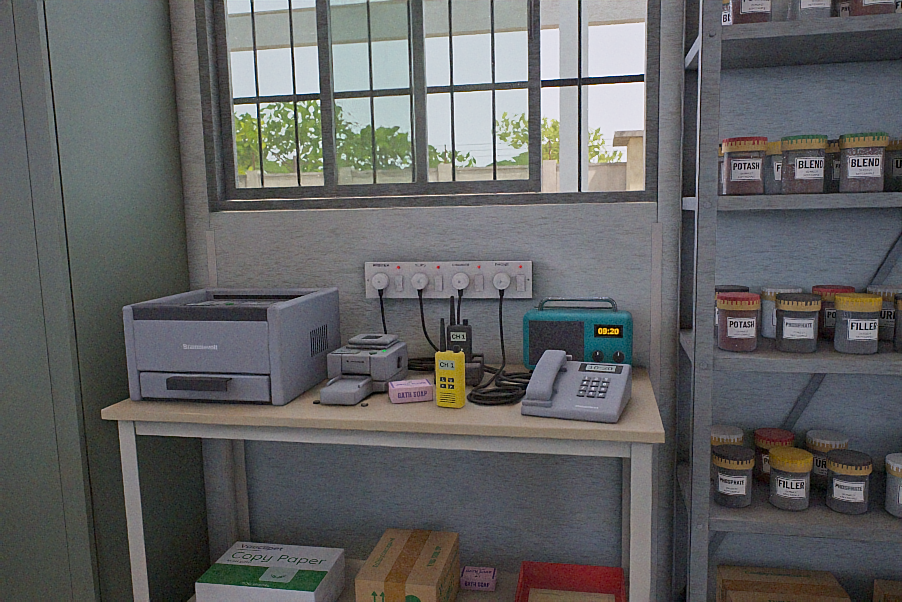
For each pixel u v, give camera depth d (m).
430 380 1.713
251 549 1.852
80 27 1.590
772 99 1.659
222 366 1.530
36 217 1.539
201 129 1.954
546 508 1.906
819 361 1.397
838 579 1.779
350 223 1.906
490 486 1.929
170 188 1.926
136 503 1.572
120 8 1.722
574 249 1.797
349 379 1.600
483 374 1.709
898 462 1.456
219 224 1.982
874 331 1.420
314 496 2.040
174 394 1.560
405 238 1.881
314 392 1.627
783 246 1.698
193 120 1.955
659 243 1.753
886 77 1.607
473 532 1.957
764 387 1.751
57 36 1.523
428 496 1.969
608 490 1.865
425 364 1.887
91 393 1.630
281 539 2.081
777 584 1.652
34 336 1.580
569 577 1.818
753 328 1.475
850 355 1.425
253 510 2.086
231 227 1.977
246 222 1.965
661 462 1.828
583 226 1.785
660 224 1.746
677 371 1.748
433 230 1.863
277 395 1.513
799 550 1.789
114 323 1.706
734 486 1.519
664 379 1.797
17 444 1.629
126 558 1.754
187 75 1.941
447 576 1.680
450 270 1.819
